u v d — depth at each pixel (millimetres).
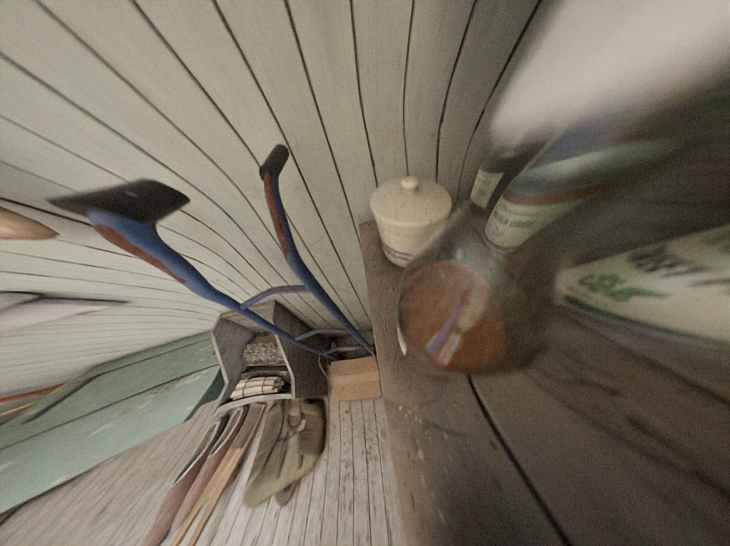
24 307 500
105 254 404
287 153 228
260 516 718
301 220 410
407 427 156
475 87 239
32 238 318
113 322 648
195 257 429
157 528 798
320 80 206
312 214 403
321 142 268
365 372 789
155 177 283
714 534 129
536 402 149
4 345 657
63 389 911
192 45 198
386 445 691
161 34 200
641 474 135
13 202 326
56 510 1033
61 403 859
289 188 333
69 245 385
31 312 519
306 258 522
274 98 214
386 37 196
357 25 189
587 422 144
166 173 277
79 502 1014
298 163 292
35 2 204
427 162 323
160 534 794
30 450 761
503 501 130
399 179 280
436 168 338
